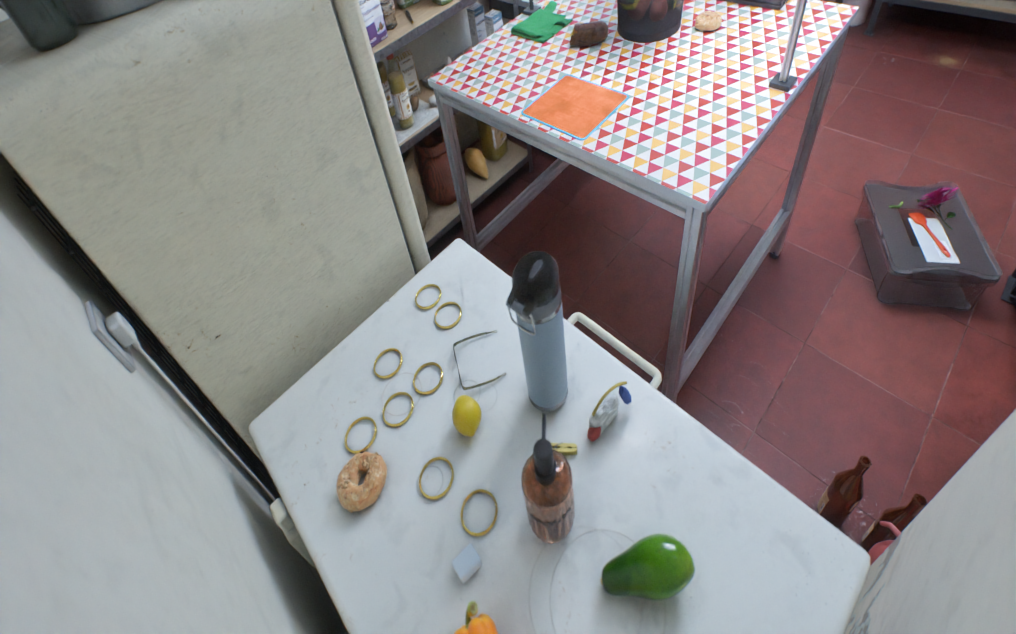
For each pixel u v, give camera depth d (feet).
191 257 2.754
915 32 10.235
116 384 2.228
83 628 1.093
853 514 4.961
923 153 7.985
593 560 2.327
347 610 2.372
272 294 3.203
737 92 4.513
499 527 2.493
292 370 3.542
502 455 2.730
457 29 8.471
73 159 2.229
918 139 8.212
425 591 2.366
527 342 2.473
